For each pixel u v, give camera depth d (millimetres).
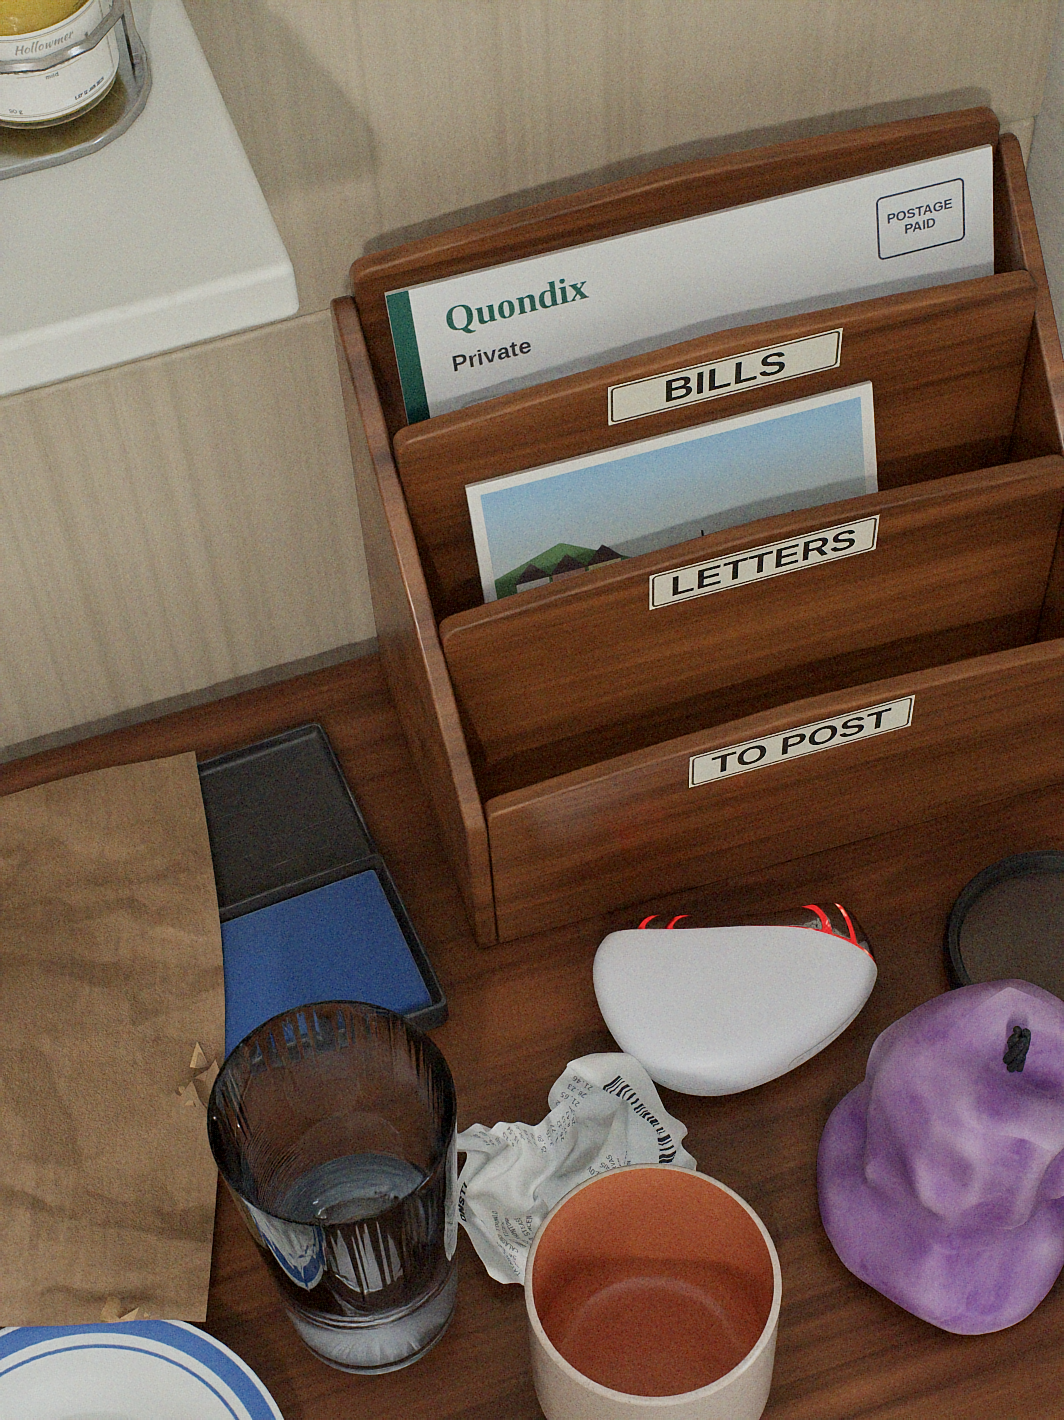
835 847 957
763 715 878
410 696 930
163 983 912
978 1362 836
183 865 949
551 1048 911
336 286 889
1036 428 910
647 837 909
